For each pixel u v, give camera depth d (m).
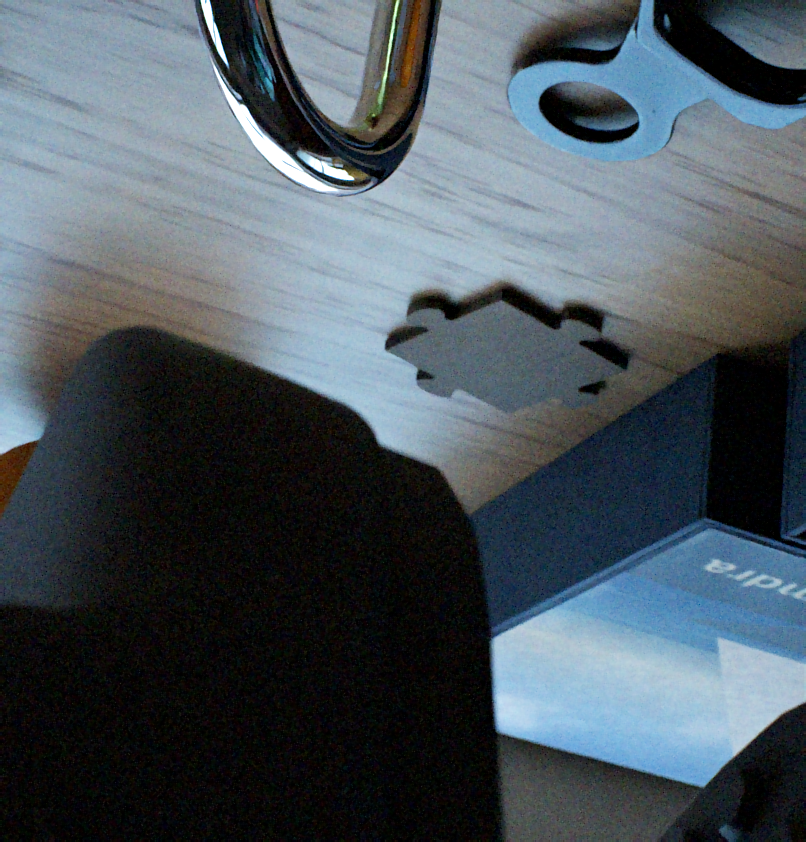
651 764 0.507
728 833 0.072
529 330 0.360
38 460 0.055
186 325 0.385
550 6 0.273
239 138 0.317
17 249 0.365
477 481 0.437
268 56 0.144
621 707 0.463
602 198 0.318
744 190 0.310
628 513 0.377
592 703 0.463
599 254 0.335
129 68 0.303
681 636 0.408
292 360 0.392
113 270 0.367
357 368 0.392
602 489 0.391
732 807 0.072
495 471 0.430
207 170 0.328
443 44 0.285
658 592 0.386
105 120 0.318
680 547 0.361
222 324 0.382
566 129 0.295
